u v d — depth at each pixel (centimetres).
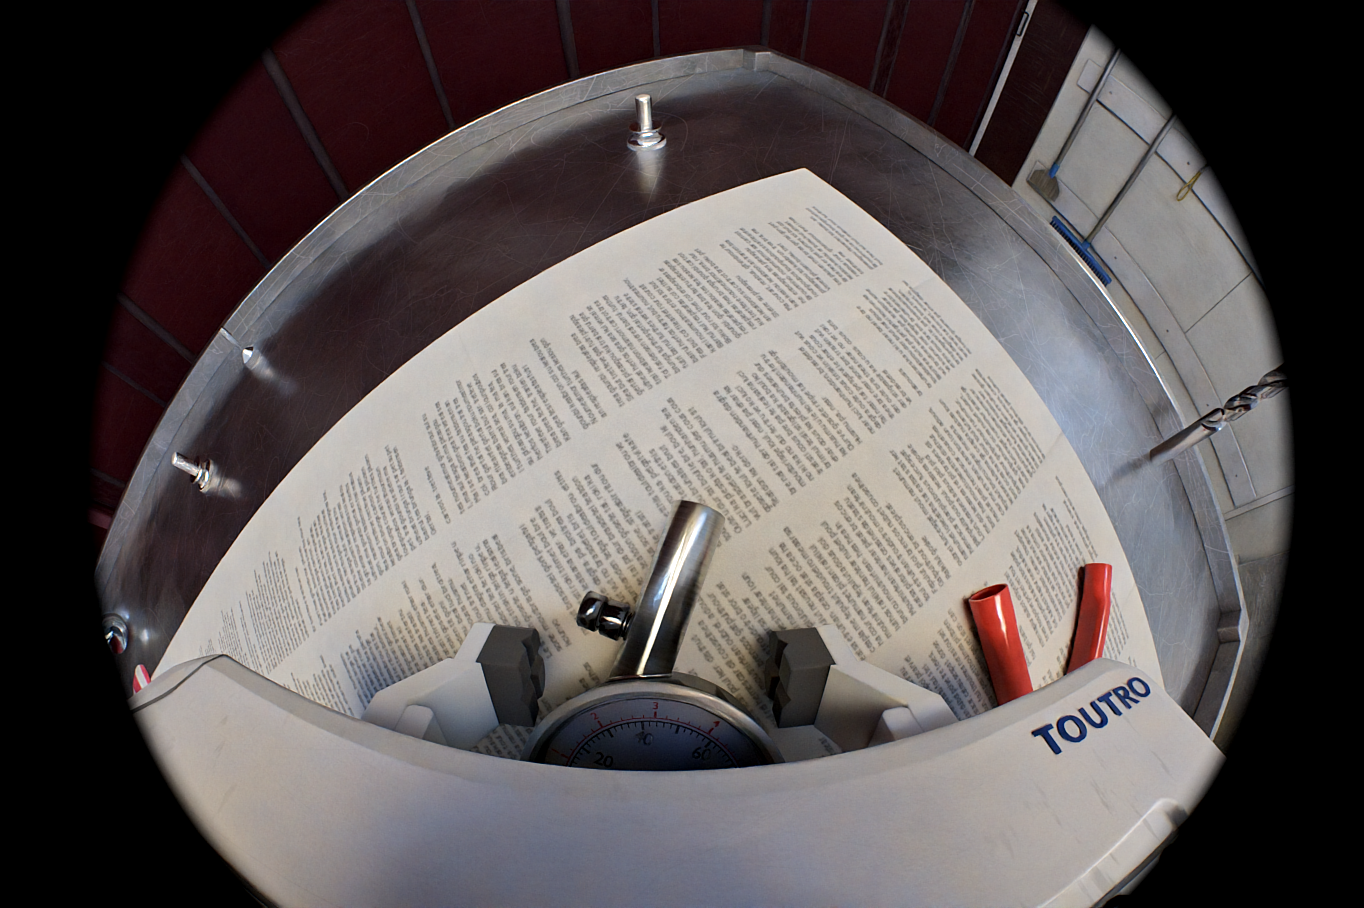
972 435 12.6
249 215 32.0
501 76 45.4
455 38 33.3
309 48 15.9
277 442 12.8
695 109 19.1
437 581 11.3
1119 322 13.1
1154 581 10.6
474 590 11.2
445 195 17.0
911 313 14.1
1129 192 74.0
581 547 11.6
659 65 19.6
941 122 115.4
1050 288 15.3
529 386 13.1
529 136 18.6
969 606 11.0
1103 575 9.6
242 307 13.9
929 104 95.1
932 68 78.2
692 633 11.0
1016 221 16.0
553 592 11.3
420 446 12.6
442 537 11.7
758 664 10.7
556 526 11.8
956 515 11.8
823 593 11.2
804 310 14.0
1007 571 11.2
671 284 14.3
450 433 12.7
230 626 10.1
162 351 27.7
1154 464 12.2
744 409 12.8
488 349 13.6
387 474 12.3
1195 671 8.5
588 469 12.3
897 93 92.8
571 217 15.7
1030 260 15.9
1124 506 11.8
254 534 11.5
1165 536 11.2
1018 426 12.8
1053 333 14.3
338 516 11.8
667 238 15.0
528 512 11.9
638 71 19.4
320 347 14.2
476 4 28.2
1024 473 12.2
